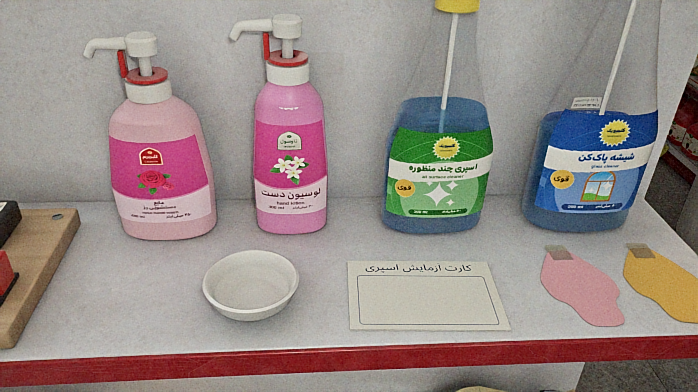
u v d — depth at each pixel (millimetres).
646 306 461
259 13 480
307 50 499
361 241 521
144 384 705
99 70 495
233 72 505
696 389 1952
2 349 404
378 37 498
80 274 471
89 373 403
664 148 3247
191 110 475
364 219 550
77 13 468
